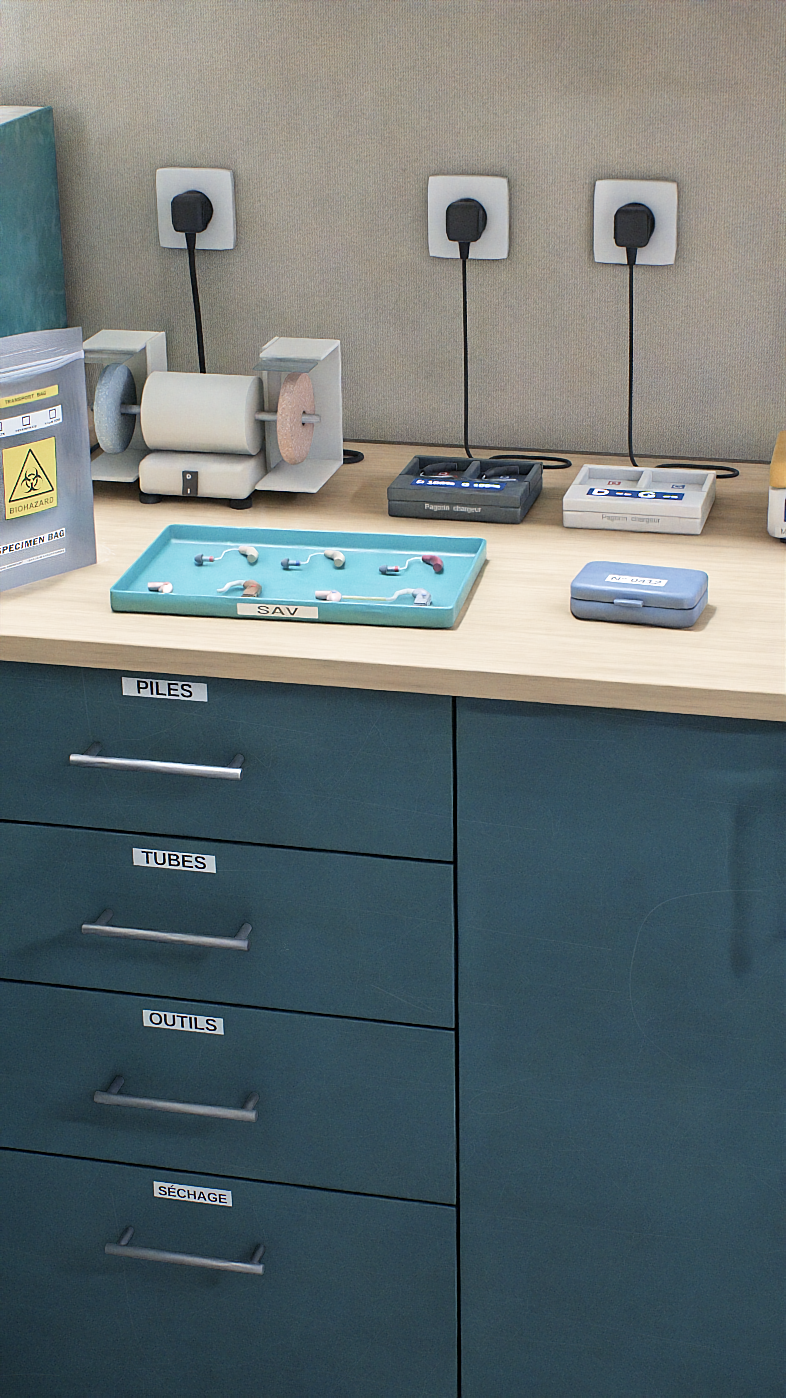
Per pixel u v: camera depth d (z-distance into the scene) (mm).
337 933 2078
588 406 2486
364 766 2012
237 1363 2279
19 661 2034
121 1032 2172
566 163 2400
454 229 2414
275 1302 2242
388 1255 2190
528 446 2518
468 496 2278
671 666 1932
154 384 2344
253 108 2458
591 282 2438
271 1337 2258
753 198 2368
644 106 2361
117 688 2043
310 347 2334
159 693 2034
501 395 2505
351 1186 2172
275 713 2014
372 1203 2174
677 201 2384
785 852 1947
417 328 2501
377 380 2532
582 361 2470
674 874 1979
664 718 1930
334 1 2397
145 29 2455
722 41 2320
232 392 2322
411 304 2493
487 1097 2102
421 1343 2218
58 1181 2252
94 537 2183
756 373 2431
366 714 1994
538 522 2285
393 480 2419
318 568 2162
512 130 2401
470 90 2397
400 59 2402
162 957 2132
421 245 2467
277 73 2438
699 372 2445
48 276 2505
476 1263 2170
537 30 2359
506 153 2411
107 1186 2240
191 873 2092
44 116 2462
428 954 2064
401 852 2034
